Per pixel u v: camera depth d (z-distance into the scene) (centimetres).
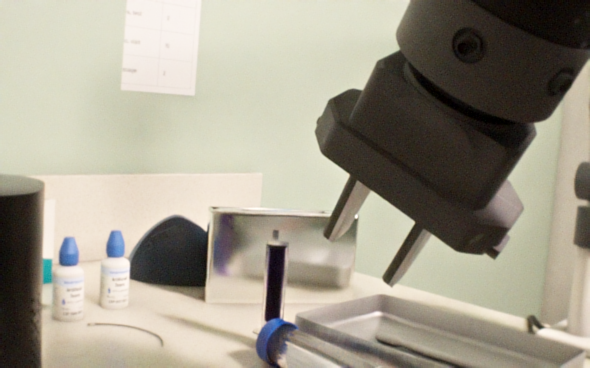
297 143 99.7
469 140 31.6
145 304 61.0
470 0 27.5
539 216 159.7
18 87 69.6
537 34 26.9
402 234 120.7
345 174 108.0
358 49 106.9
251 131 93.2
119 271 58.5
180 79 83.8
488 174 31.8
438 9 28.8
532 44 27.2
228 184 88.6
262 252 64.0
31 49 70.1
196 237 68.6
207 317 58.8
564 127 162.8
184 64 83.9
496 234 33.6
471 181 32.4
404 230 121.0
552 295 165.0
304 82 99.3
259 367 47.9
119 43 77.5
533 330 61.0
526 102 29.1
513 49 27.4
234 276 63.6
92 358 46.7
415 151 33.6
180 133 85.0
